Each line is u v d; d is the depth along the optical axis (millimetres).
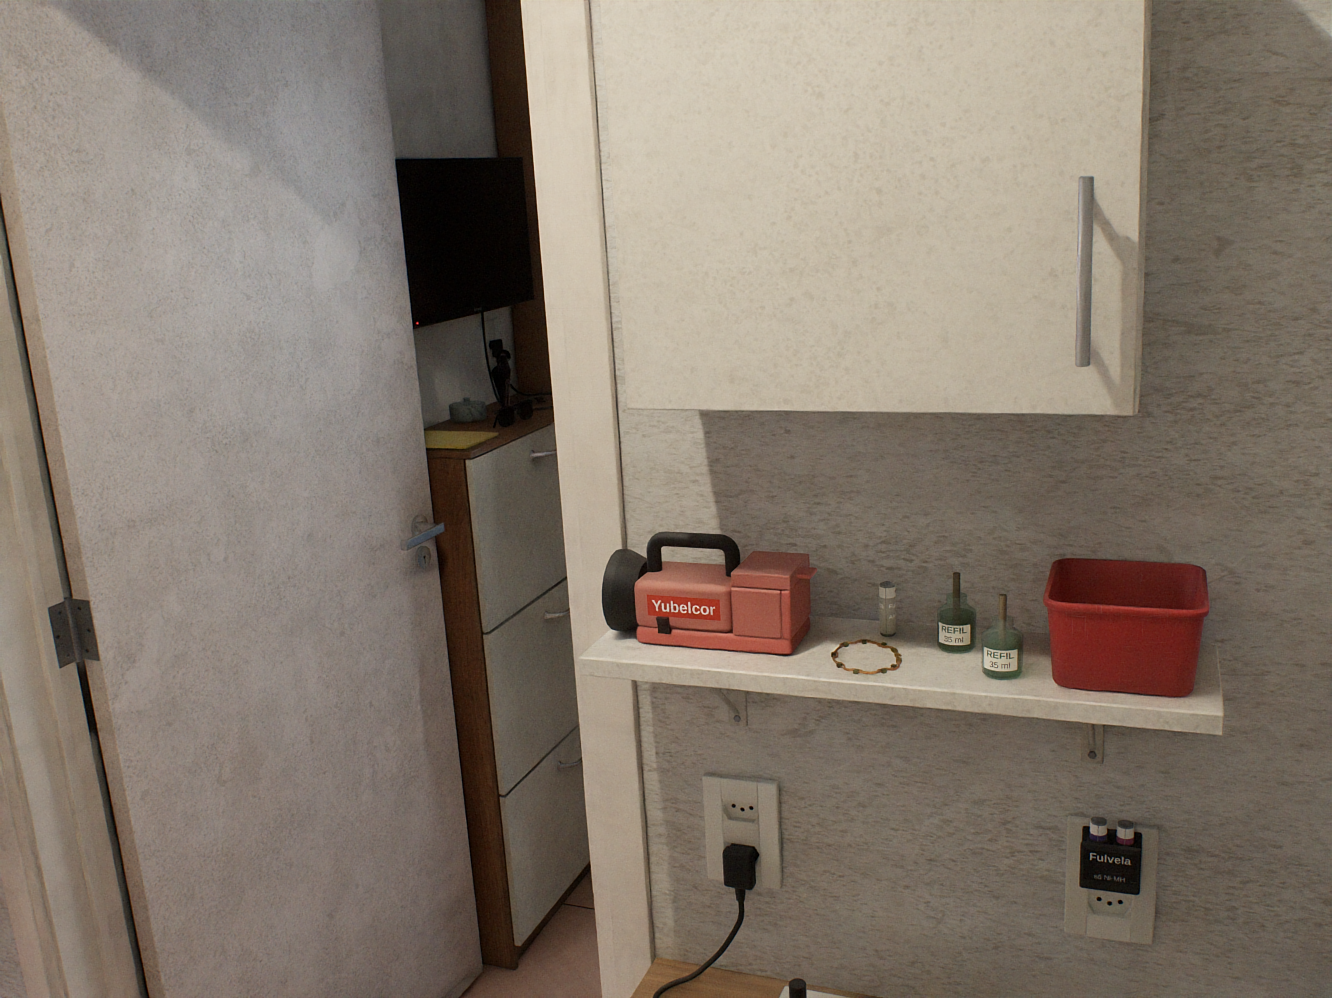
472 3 2900
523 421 2759
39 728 1709
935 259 918
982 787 1188
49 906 1735
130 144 1764
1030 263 894
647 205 987
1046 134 869
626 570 1158
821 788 1250
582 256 1185
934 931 1245
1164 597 1063
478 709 2631
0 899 1773
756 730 1260
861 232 932
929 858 1227
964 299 918
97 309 1725
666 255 992
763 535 1204
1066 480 1088
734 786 1275
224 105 1929
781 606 1097
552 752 2873
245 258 1988
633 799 1319
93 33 1695
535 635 2773
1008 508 1112
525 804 2756
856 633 1153
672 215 982
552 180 1177
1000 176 887
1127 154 854
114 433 1762
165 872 1886
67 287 1677
